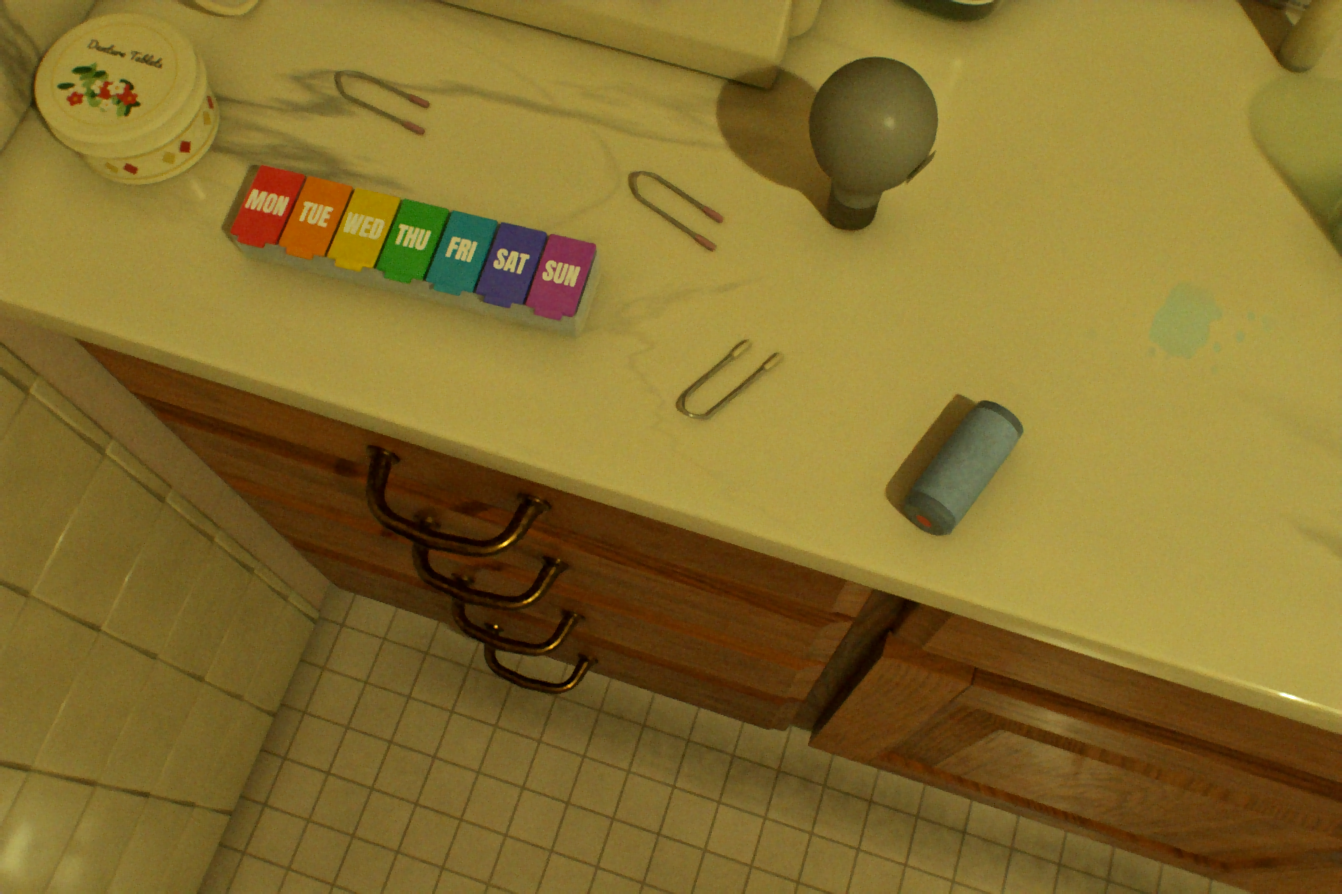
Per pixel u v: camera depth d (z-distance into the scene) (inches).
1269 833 35.42
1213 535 22.67
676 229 25.06
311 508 37.15
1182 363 23.96
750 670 37.73
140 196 25.35
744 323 24.27
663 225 25.10
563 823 51.27
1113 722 30.21
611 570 31.63
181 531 39.75
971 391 23.74
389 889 50.31
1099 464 23.18
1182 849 42.34
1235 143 25.83
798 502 22.91
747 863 50.67
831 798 51.61
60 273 24.69
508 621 43.61
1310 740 25.57
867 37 26.84
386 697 53.18
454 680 53.42
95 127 23.91
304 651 53.92
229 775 49.78
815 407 23.61
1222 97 26.26
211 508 41.79
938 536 22.66
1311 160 25.67
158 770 43.30
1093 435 23.40
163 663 41.27
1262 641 21.94
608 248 24.90
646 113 26.11
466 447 23.54
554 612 39.32
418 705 53.06
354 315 24.34
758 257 24.82
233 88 26.34
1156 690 25.83
